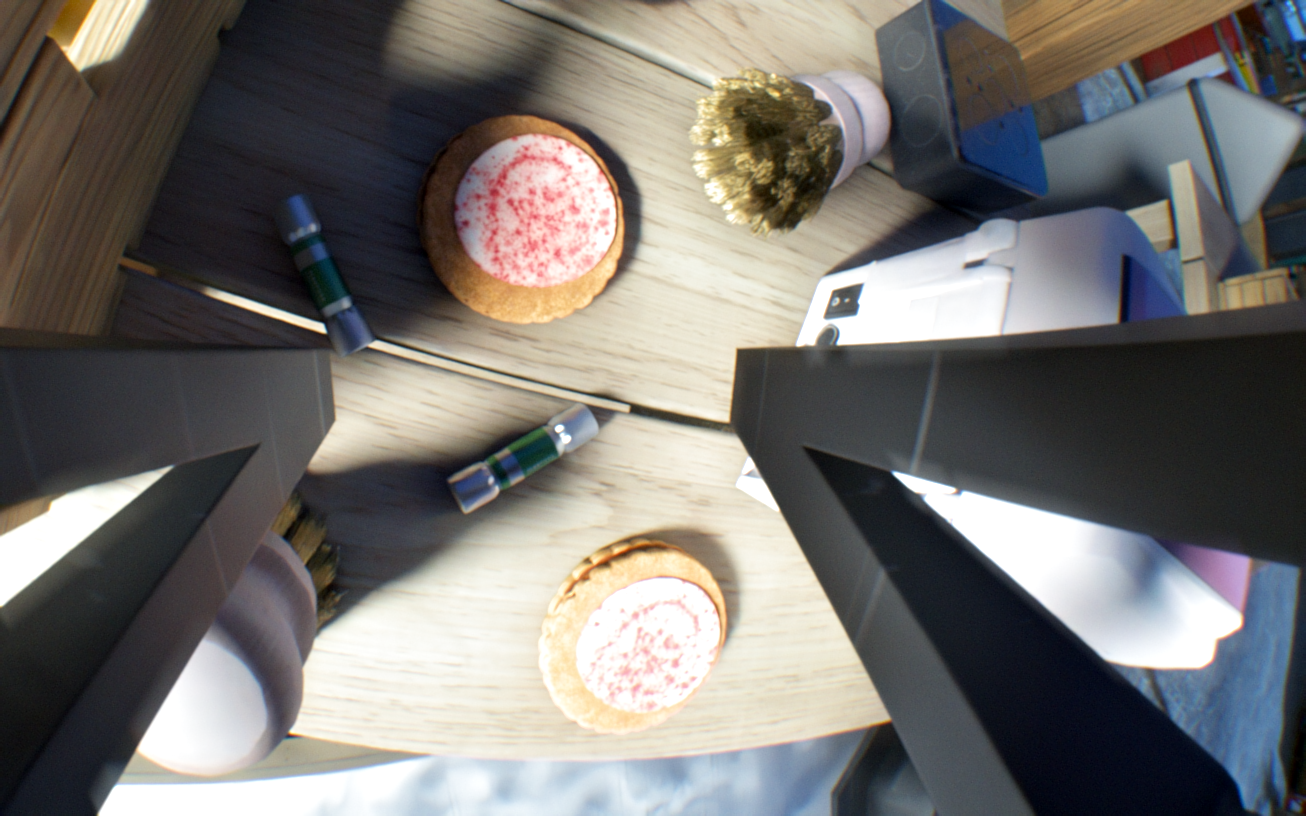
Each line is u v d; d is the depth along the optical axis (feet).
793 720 0.656
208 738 0.264
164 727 0.257
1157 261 0.401
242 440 0.172
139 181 0.534
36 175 0.341
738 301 0.787
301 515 0.570
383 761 0.940
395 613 0.569
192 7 0.525
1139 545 0.305
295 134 0.669
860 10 1.037
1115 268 0.397
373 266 0.659
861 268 0.749
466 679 0.568
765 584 0.698
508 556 0.620
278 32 0.691
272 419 0.191
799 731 0.653
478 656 0.579
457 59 0.752
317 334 0.625
